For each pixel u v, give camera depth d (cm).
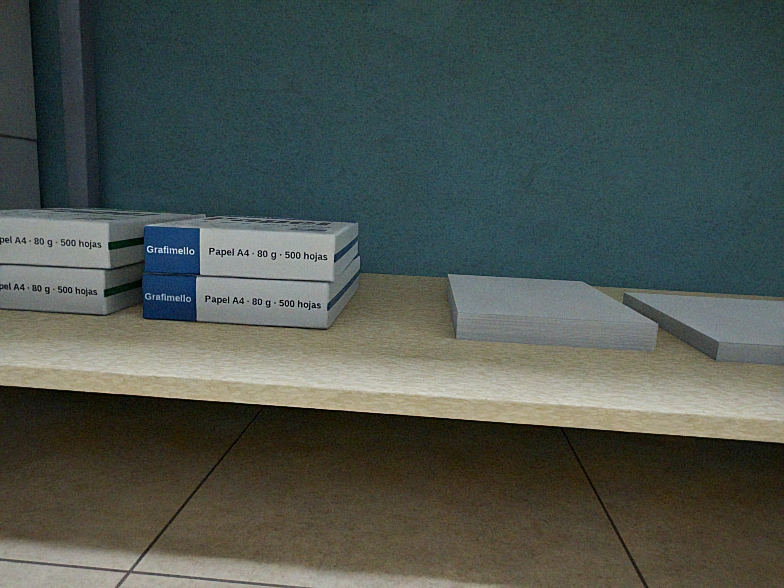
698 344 61.6
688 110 103.0
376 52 105.3
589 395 45.6
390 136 107.7
